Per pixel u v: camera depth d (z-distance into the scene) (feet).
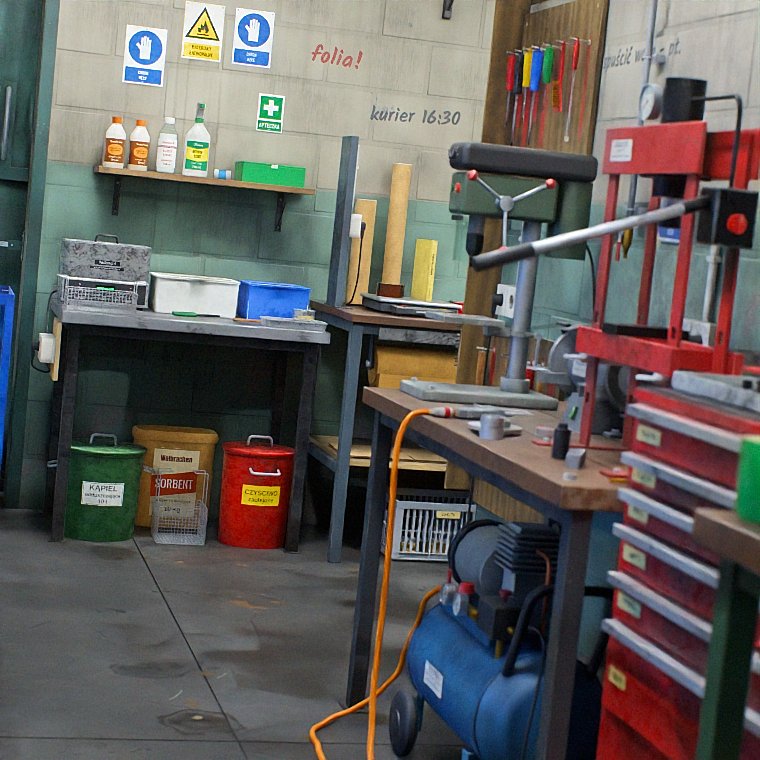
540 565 11.586
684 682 7.973
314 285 21.242
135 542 19.366
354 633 13.569
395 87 21.203
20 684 13.384
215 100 20.659
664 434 8.578
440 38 21.269
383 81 21.155
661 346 9.667
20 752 11.778
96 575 17.475
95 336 20.633
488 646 11.399
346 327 19.390
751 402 8.071
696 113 10.060
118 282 19.640
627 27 13.422
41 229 20.309
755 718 7.334
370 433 21.656
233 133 20.761
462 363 15.980
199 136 20.225
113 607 16.191
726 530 6.313
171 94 20.516
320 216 21.158
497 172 12.906
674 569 8.349
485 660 11.385
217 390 21.088
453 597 11.719
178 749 12.188
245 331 19.048
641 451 9.000
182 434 20.292
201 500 20.467
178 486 20.356
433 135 21.399
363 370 21.528
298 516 19.628
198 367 20.996
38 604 16.012
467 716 11.256
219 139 20.727
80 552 18.482
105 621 15.630
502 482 10.421
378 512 13.432
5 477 21.101
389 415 12.657
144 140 20.126
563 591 9.277
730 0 11.656
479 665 11.400
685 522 8.089
